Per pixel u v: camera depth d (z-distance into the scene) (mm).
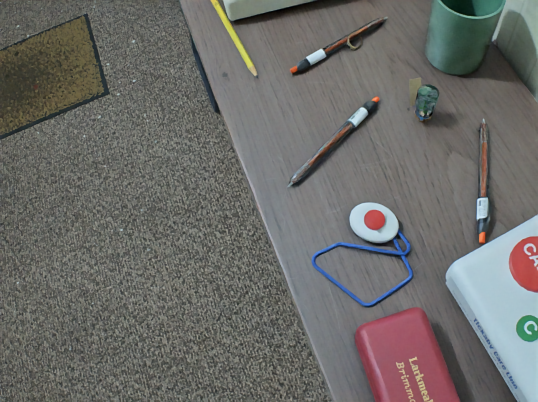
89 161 1507
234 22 656
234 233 1353
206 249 1337
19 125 1597
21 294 1314
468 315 433
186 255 1334
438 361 399
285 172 542
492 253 435
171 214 1397
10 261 1365
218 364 1187
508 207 498
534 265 419
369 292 471
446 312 454
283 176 540
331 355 446
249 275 1293
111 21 1796
